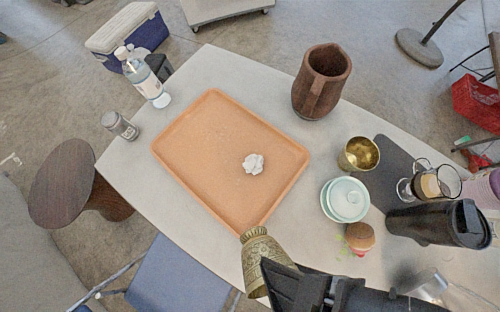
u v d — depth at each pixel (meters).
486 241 0.186
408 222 0.292
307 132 0.471
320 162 0.438
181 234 0.378
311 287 0.136
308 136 0.466
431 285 0.233
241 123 0.481
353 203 0.322
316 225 0.381
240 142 0.460
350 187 0.346
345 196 0.337
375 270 0.335
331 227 0.378
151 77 0.417
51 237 0.948
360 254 0.328
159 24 1.528
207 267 0.351
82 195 0.650
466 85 1.199
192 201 0.407
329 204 0.347
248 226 0.378
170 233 0.379
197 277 0.547
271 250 0.226
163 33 1.622
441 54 1.501
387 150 0.443
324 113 0.426
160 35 1.599
